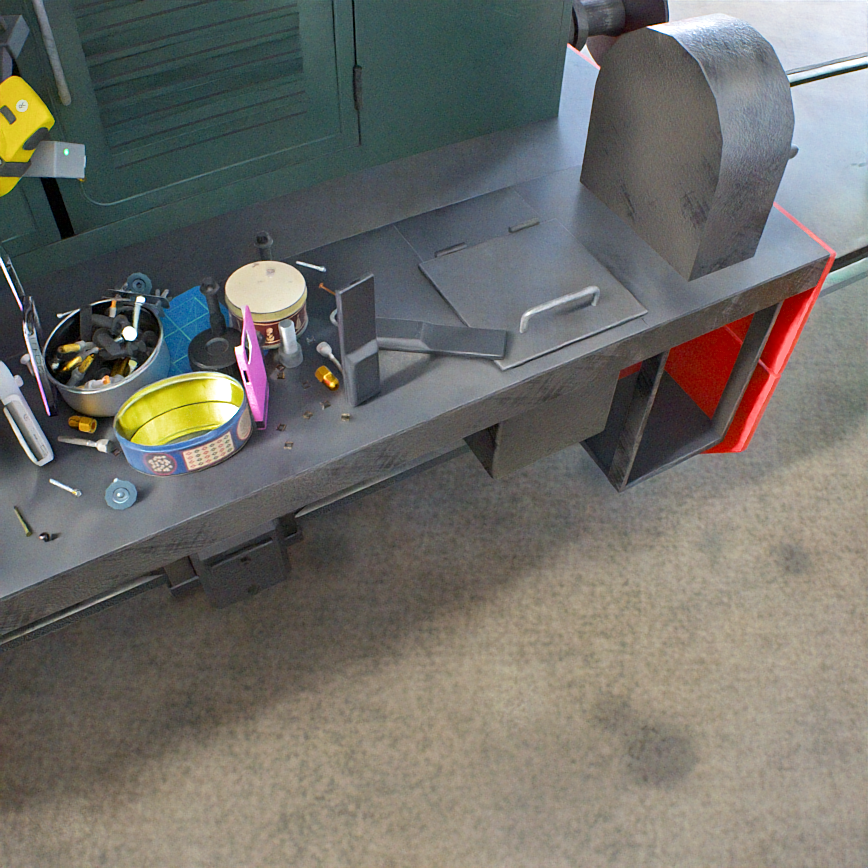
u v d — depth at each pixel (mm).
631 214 1274
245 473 991
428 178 1359
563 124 1473
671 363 1787
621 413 1635
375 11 1168
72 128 1069
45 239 1166
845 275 2592
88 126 1079
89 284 1194
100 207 1177
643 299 1189
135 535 936
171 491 974
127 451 963
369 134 1325
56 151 840
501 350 1095
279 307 1070
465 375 1092
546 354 1118
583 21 1950
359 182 1350
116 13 984
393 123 1332
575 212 1311
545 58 1381
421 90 1310
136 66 1051
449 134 1404
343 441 1023
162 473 979
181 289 1187
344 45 1185
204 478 986
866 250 2715
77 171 887
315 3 1114
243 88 1157
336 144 1307
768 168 1109
